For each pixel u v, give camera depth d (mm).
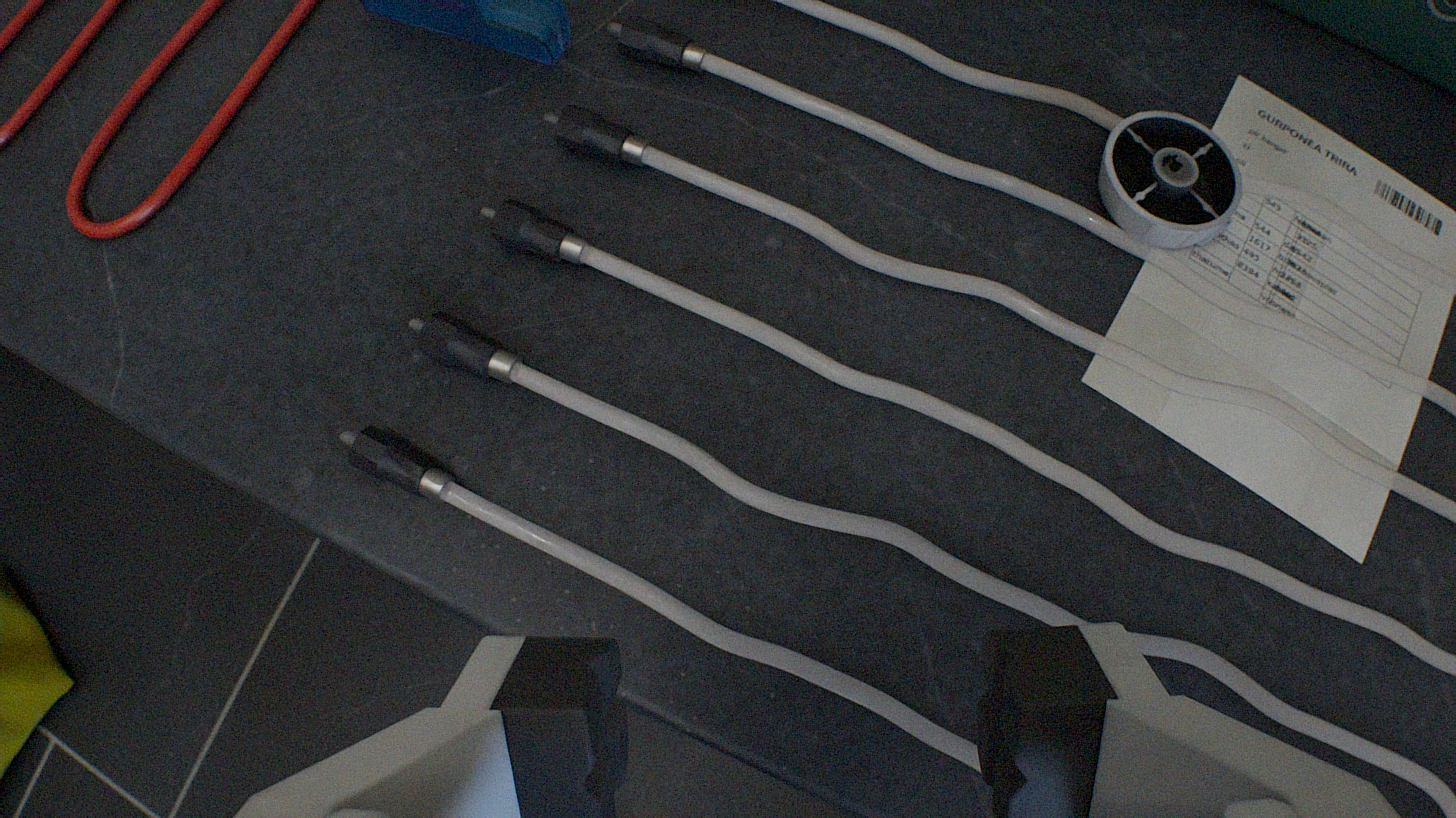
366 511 317
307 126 370
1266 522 304
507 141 362
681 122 362
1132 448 315
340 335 338
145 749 1059
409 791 76
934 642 297
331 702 1074
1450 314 327
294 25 383
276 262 349
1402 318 326
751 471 317
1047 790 83
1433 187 346
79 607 1118
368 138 366
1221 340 325
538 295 340
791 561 307
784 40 374
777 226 346
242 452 325
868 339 330
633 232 347
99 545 1144
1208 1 378
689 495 315
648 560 308
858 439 319
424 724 82
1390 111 359
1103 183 332
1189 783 71
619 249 345
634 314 336
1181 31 373
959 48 371
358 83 376
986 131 357
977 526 308
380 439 309
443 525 314
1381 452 310
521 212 333
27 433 1200
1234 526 304
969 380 324
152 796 1040
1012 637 92
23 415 1209
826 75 367
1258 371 321
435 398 329
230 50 387
